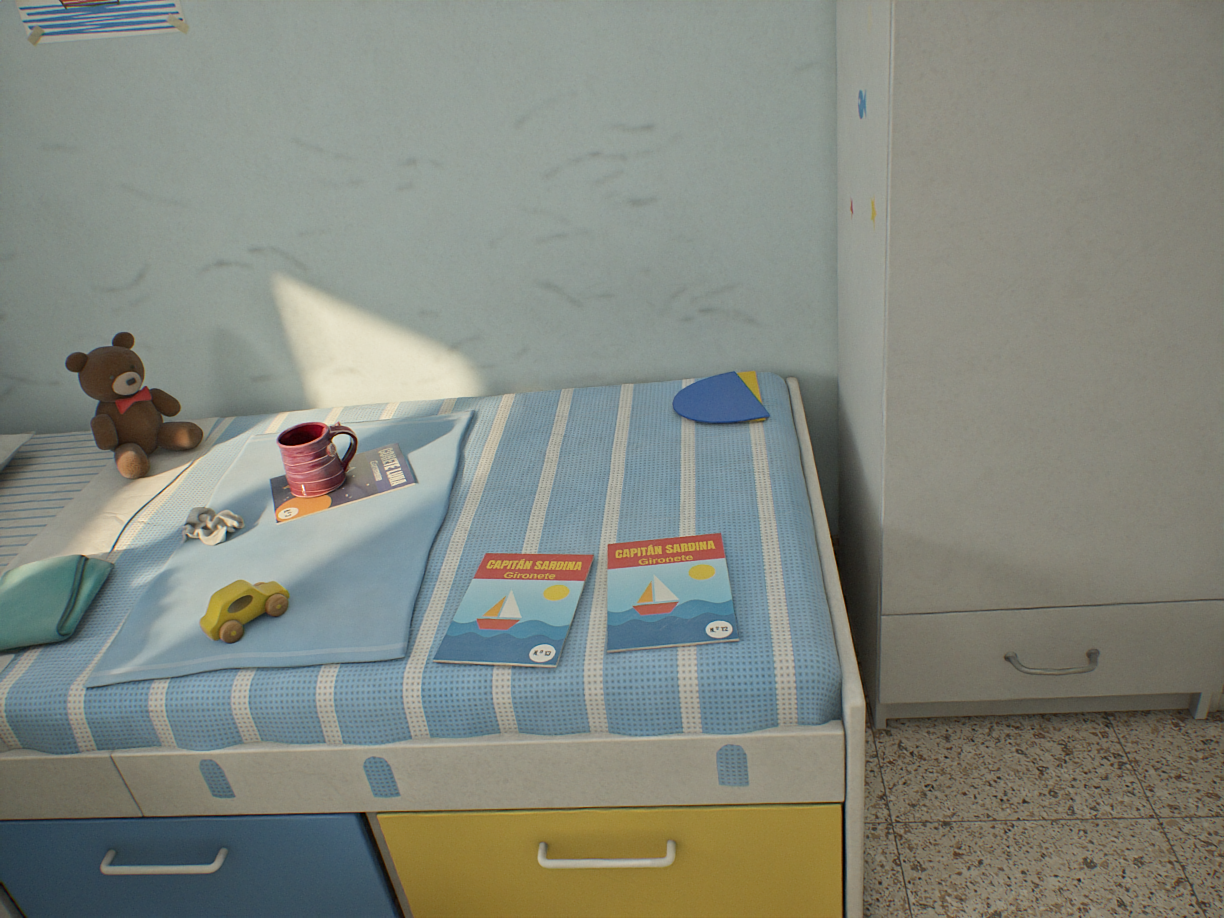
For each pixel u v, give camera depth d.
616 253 1.873
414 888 1.466
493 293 1.937
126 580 1.585
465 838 1.395
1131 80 1.158
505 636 1.322
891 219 1.267
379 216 1.874
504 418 1.902
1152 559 1.505
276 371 2.071
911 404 1.403
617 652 1.275
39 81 1.795
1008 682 1.658
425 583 1.468
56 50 1.763
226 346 2.050
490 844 1.397
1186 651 1.592
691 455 1.680
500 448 1.799
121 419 1.870
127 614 1.502
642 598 1.353
